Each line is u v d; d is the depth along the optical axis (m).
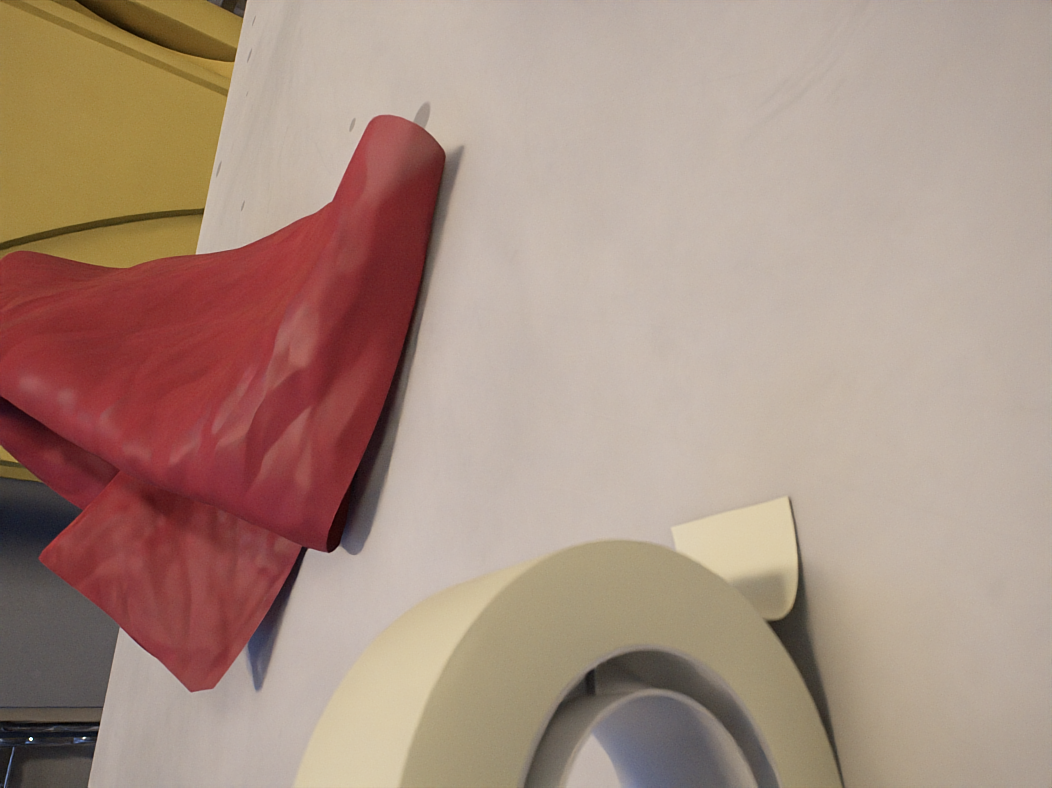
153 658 0.344
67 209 0.788
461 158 0.198
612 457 0.123
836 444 0.091
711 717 0.073
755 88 0.116
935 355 0.084
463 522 0.156
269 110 0.416
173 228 0.865
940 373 0.083
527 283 0.157
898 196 0.092
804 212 0.103
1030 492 0.073
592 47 0.158
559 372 0.141
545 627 0.064
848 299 0.095
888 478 0.085
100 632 1.512
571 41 0.165
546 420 0.141
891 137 0.095
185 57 0.903
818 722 0.082
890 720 0.079
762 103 0.114
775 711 0.079
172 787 0.276
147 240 0.848
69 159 0.793
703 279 0.116
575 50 0.163
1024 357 0.077
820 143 0.104
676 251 0.122
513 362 0.154
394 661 0.065
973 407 0.079
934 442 0.082
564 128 0.159
